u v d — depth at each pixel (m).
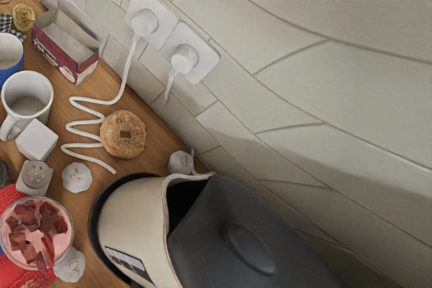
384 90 0.187
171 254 0.161
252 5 0.212
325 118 0.217
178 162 0.370
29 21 0.562
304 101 0.219
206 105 0.338
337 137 0.220
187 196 0.309
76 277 0.275
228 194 0.181
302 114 0.227
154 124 0.447
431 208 0.219
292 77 0.215
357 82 0.191
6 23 0.561
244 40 0.237
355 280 0.308
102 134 0.414
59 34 0.518
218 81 0.298
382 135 0.203
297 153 0.252
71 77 0.467
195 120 0.375
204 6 0.264
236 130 0.304
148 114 0.458
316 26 0.185
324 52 0.191
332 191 0.254
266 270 0.143
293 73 0.213
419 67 0.174
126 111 0.432
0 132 0.358
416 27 0.165
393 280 0.278
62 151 0.418
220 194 0.181
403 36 0.169
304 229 0.308
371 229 0.256
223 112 0.313
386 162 0.213
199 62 0.301
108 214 0.302
